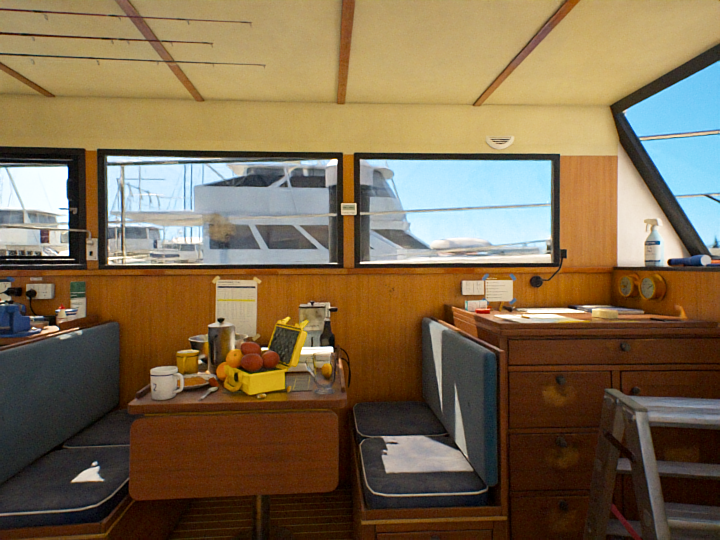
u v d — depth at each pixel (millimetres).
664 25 1685
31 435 1724
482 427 1530
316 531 2076
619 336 1749
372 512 1482
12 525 1436
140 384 2447
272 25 1646
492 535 1514
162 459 1431
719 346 1773
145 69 2016
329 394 1556
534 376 1732
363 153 2506
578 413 1743
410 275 2529
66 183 2392
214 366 1829
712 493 1774
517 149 2560
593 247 2589
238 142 2470
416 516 1491
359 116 2454
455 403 1853
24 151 2404
